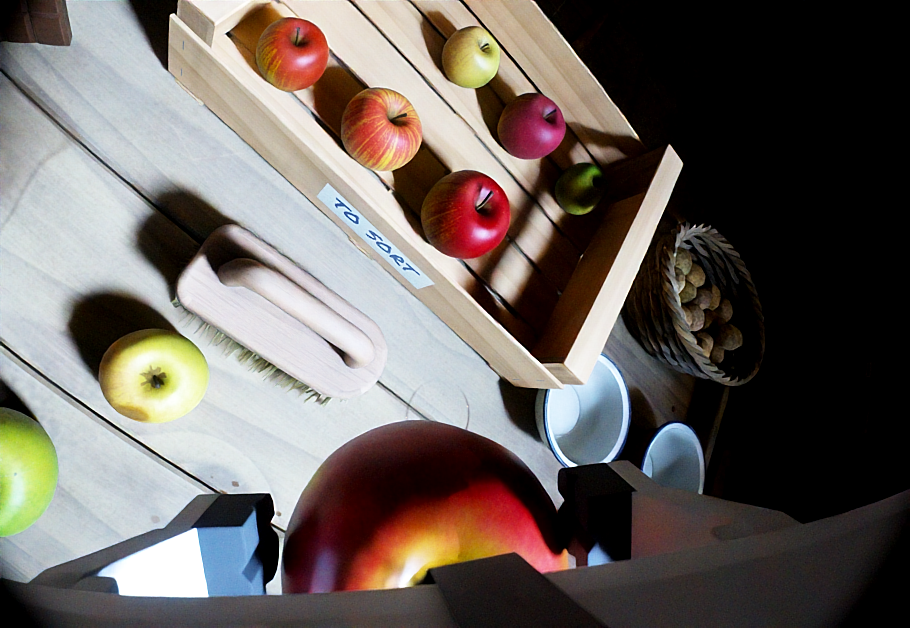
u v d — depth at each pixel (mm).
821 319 1702
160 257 313
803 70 2533
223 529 74
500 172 472
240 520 77
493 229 372
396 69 423
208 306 277
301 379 305
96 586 54
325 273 373
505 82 492
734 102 2576
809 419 1483
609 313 394
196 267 276
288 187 366
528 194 499
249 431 330
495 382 447
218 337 311
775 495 1886
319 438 355
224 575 75
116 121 305
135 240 305
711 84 2447
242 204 346
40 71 279
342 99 391
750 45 2341
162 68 324
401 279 389
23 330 264
